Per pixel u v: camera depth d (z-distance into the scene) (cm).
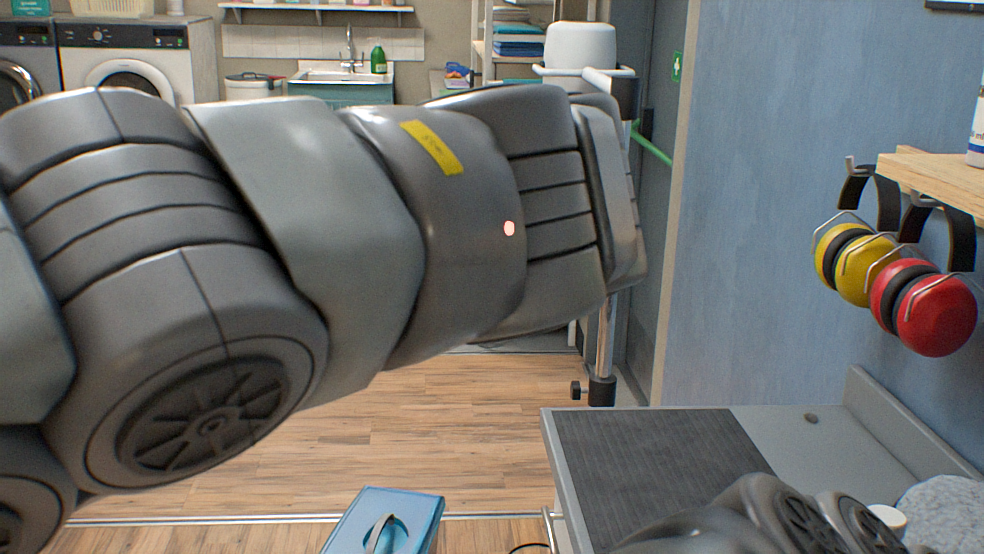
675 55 297.3
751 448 128.0
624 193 38.6
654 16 323.8
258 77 553.7
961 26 114.3
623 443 128.5
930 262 114.8
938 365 119.4
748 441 129.9
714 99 209.4
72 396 21.2
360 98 543.1
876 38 135.5
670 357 246.2
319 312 26.2
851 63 143.3
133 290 21.8
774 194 174.3
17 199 23.4
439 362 368.5
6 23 496.7
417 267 26.8
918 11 124.1
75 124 24.4
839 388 147.5
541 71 179.4
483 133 30.6
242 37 579.1
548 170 32.2
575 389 164.4
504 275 30.1
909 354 126.5
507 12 399.9
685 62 232.0
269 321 22.9
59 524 24.0
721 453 126.2
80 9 504.7
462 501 272.0
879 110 134.6
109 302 21.6
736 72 194.9
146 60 509.2
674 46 298.7
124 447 22.7
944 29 118.0
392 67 590.5
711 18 211.5
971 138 91.1
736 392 195.2
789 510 37.9
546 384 351.2
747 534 34.2
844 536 41.0
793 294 165.5
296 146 26.9
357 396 337.2
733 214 196.9
